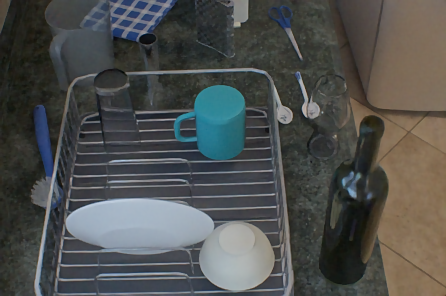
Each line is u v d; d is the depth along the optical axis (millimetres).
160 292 971
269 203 1101
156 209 852
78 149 1185
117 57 1350
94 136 1206
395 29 2184
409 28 2172
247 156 1167
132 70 1324
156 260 1035
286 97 1265
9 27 1274
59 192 1028
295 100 1259
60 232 1022
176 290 1000
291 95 1268
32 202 1118
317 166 1154
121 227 871
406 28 2174
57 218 1095
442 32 2172
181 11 1442
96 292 945
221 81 1297
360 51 2523
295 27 1399
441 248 2103
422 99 2401
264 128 1202
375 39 2312
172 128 1214
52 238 1070
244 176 1135
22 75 1324
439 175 2296
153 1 1452
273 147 1109
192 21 1419
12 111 1259
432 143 2392
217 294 994
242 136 1119
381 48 2271
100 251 940
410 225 2164
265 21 1414
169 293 970
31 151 1192
